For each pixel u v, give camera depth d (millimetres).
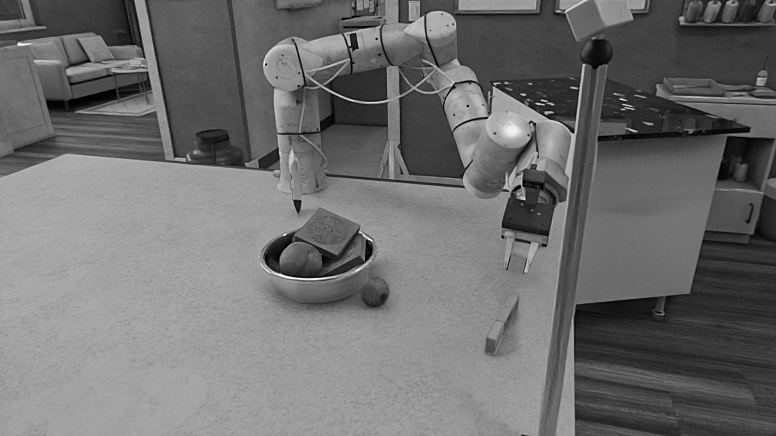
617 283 2172
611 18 439
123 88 7839
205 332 949
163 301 1045
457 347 895
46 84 6324
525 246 1225
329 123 5533
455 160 3597
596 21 427
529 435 720
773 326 2256
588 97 488
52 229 1367
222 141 3479
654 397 1894
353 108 5488
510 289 1058
